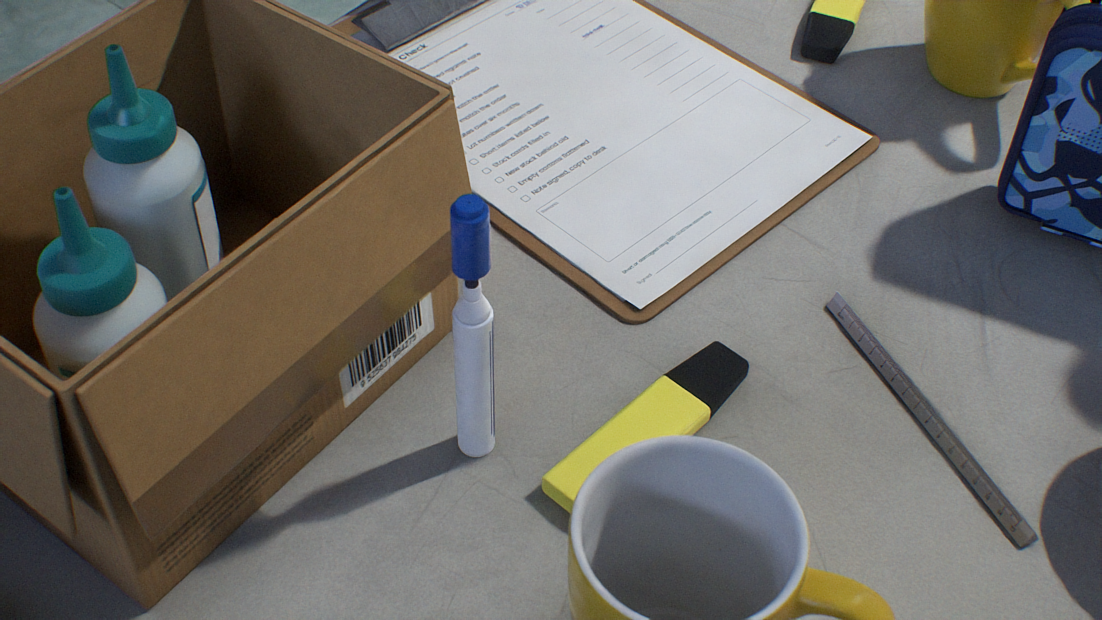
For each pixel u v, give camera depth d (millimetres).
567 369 674
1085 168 704
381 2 890
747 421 653
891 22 892
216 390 519
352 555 596
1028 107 696
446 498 618
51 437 476
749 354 683
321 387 610
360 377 634
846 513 616
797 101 821
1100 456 641
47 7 2214
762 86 831
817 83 843
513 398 660
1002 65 805
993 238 747
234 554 595
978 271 728
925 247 741
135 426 490
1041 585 590
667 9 896
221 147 720
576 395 662
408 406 656
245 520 606
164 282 625
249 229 735
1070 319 705
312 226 533
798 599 472
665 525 543
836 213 758
